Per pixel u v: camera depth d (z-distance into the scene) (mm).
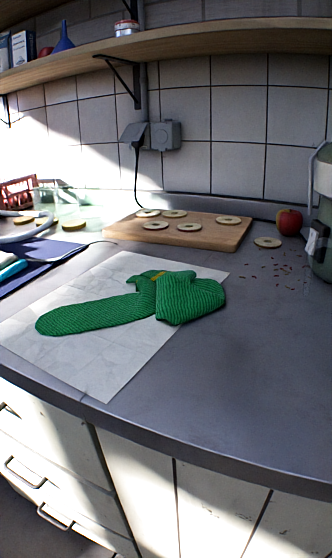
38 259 616
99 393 324
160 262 612
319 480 226
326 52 578
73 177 1075
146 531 510
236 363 362
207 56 721
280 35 497
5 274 557
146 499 423
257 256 629
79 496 564
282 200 825
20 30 885
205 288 501
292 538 324
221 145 825
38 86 959
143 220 794
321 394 310
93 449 407
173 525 439
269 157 787
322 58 613
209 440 272
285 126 732
